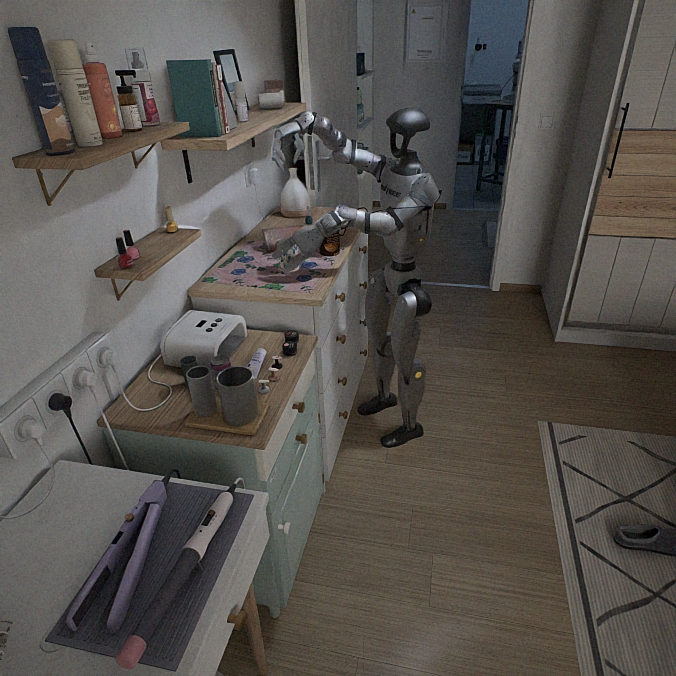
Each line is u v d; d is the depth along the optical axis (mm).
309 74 2071
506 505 1893
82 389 1121
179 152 1508
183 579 804
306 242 1555
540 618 1530
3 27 902
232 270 1702
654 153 2313
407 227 1742
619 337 2764
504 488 1962
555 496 1916
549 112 2818
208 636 777
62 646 763
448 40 4249
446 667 1421
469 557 1712
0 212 930
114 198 1238
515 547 1740
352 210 1560
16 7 924
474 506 1893
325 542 1779
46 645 764
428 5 4074
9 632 783
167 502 989
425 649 1463
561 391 2467
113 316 1275
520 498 1919
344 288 1881
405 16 4227
